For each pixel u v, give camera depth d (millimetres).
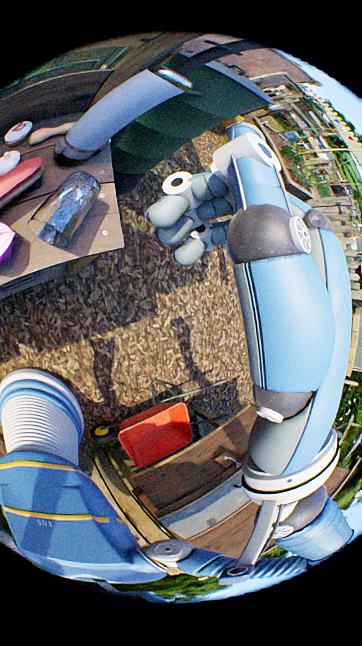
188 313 1470
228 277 1645
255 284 78
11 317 847
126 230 1168
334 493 320
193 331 1506
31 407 668
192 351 1521
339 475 425
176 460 726
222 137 1514
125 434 1050
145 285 1278
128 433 1062
